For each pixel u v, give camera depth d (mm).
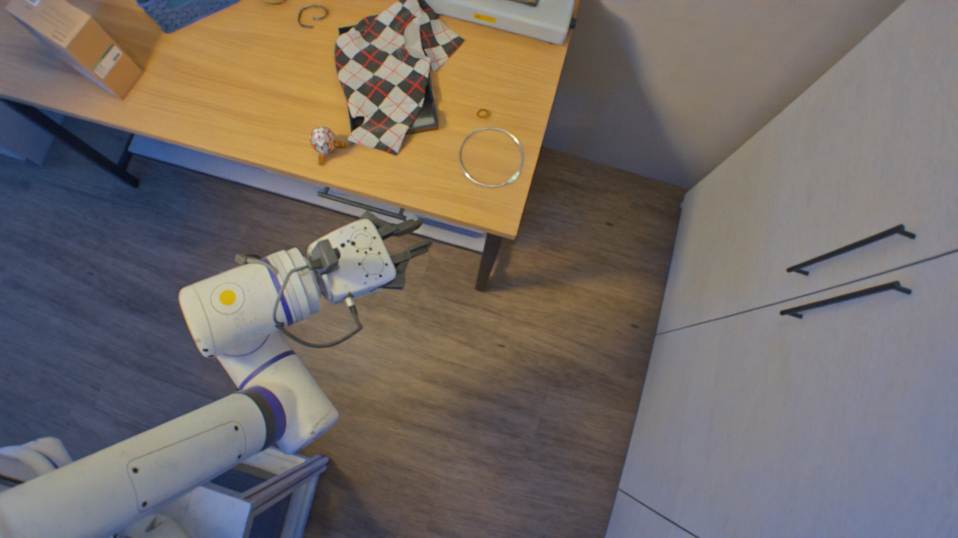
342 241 793
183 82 1093
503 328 1871
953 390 571
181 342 1845
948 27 712
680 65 1339
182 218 1940
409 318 1874
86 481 491
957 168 652
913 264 713
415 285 1899
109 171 1777
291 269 690
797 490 823
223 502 1046
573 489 1759
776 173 1230
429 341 1859
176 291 1883
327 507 1737
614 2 1201
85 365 1820
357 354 1846
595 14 1260
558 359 1851
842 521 693
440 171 1055
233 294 700
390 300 1887
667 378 1567
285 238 1929
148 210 1945
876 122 873
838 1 971
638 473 1555
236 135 1068
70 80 1095
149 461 556
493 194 1047
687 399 1383
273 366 794
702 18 1158
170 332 1851
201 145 1063
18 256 1901
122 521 512
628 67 1416
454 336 1863
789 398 934
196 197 1958
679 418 1396
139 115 1076
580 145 1921
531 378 1836
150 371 1821
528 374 1839
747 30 1143
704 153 1710
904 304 704
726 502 1030
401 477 1762
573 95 1629
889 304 737
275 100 1085
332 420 801
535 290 1900
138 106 1081
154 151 1836
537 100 1090
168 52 1109
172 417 1789
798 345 956
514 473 1769
